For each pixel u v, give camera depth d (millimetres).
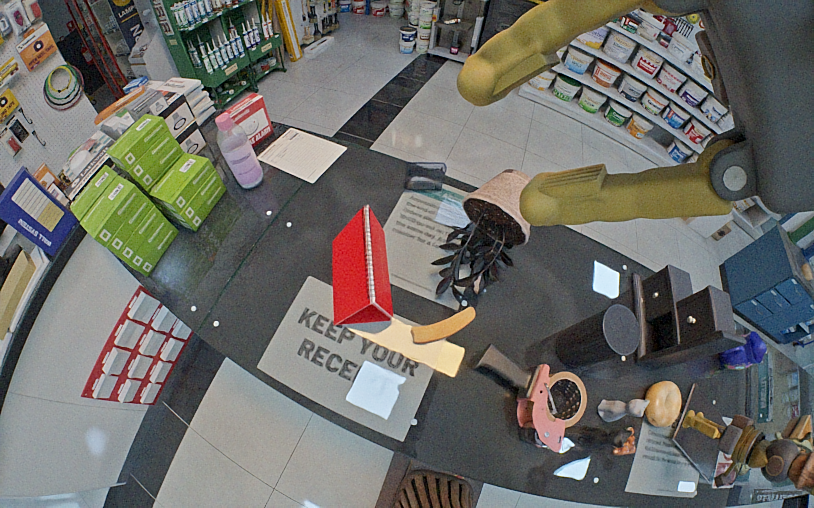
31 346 425
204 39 2010
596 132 2657
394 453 1103
